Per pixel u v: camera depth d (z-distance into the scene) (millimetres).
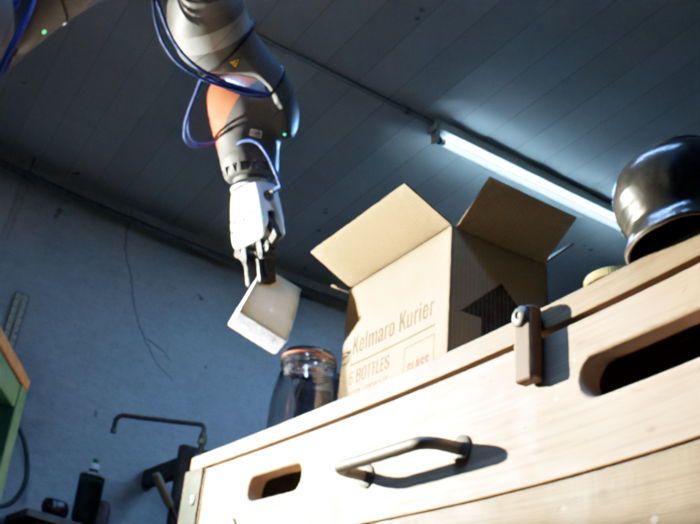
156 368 2988
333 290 3735
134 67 2630
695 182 571
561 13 2380
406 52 2529
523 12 2384
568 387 595
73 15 1065
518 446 606
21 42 1000
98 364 2845
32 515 2029
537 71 2571
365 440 783
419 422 725
